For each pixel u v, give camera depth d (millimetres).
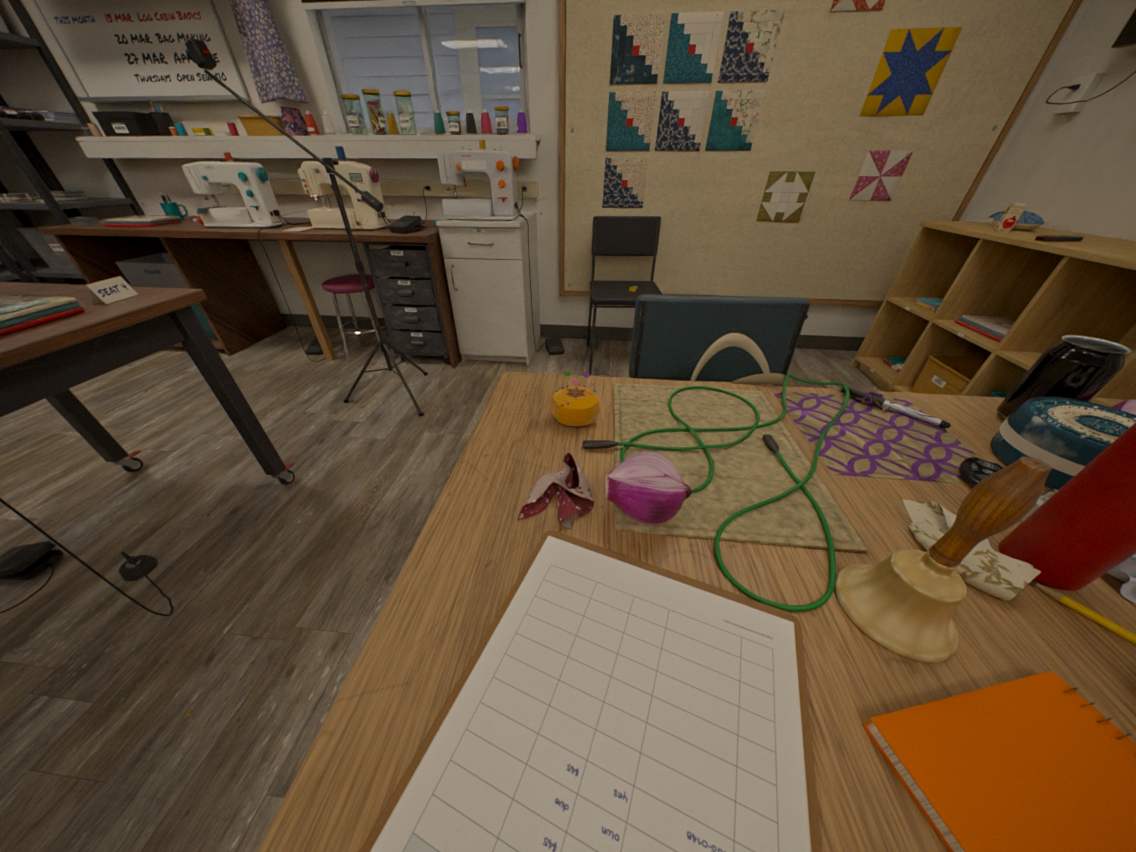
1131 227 1427
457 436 1773
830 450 476
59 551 1222
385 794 217
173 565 1204
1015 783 212
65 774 793
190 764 807
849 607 302
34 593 1121
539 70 1918
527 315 2243
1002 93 1767
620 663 270
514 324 2221
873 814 211
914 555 281
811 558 347
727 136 1965
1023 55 1690
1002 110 1800
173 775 792
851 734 240
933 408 559
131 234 2030
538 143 2097
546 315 2682
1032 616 303
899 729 232
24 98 2239
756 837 200
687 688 257
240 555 1235
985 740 228
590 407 493
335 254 2588
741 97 1872
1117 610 307
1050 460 413
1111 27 1525
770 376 607
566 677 262
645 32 1774
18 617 1066
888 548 356
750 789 216
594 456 466
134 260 2408
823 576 332
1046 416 427
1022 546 330
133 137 2151
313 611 1082
